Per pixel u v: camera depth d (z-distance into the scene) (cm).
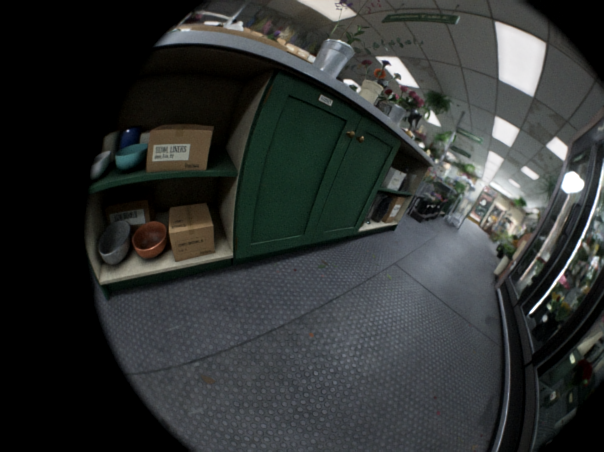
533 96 106.4
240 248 62.0
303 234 90.3
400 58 214.3
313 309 73.2
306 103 48.7
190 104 36.4
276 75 33.9
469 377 62.8
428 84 273.4
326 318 72.2
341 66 50.0
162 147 21.2
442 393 52.4
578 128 69.3
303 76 39.8
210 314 44.5
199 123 47.2
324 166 74.3
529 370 42.9
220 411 17.5
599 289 22.1
